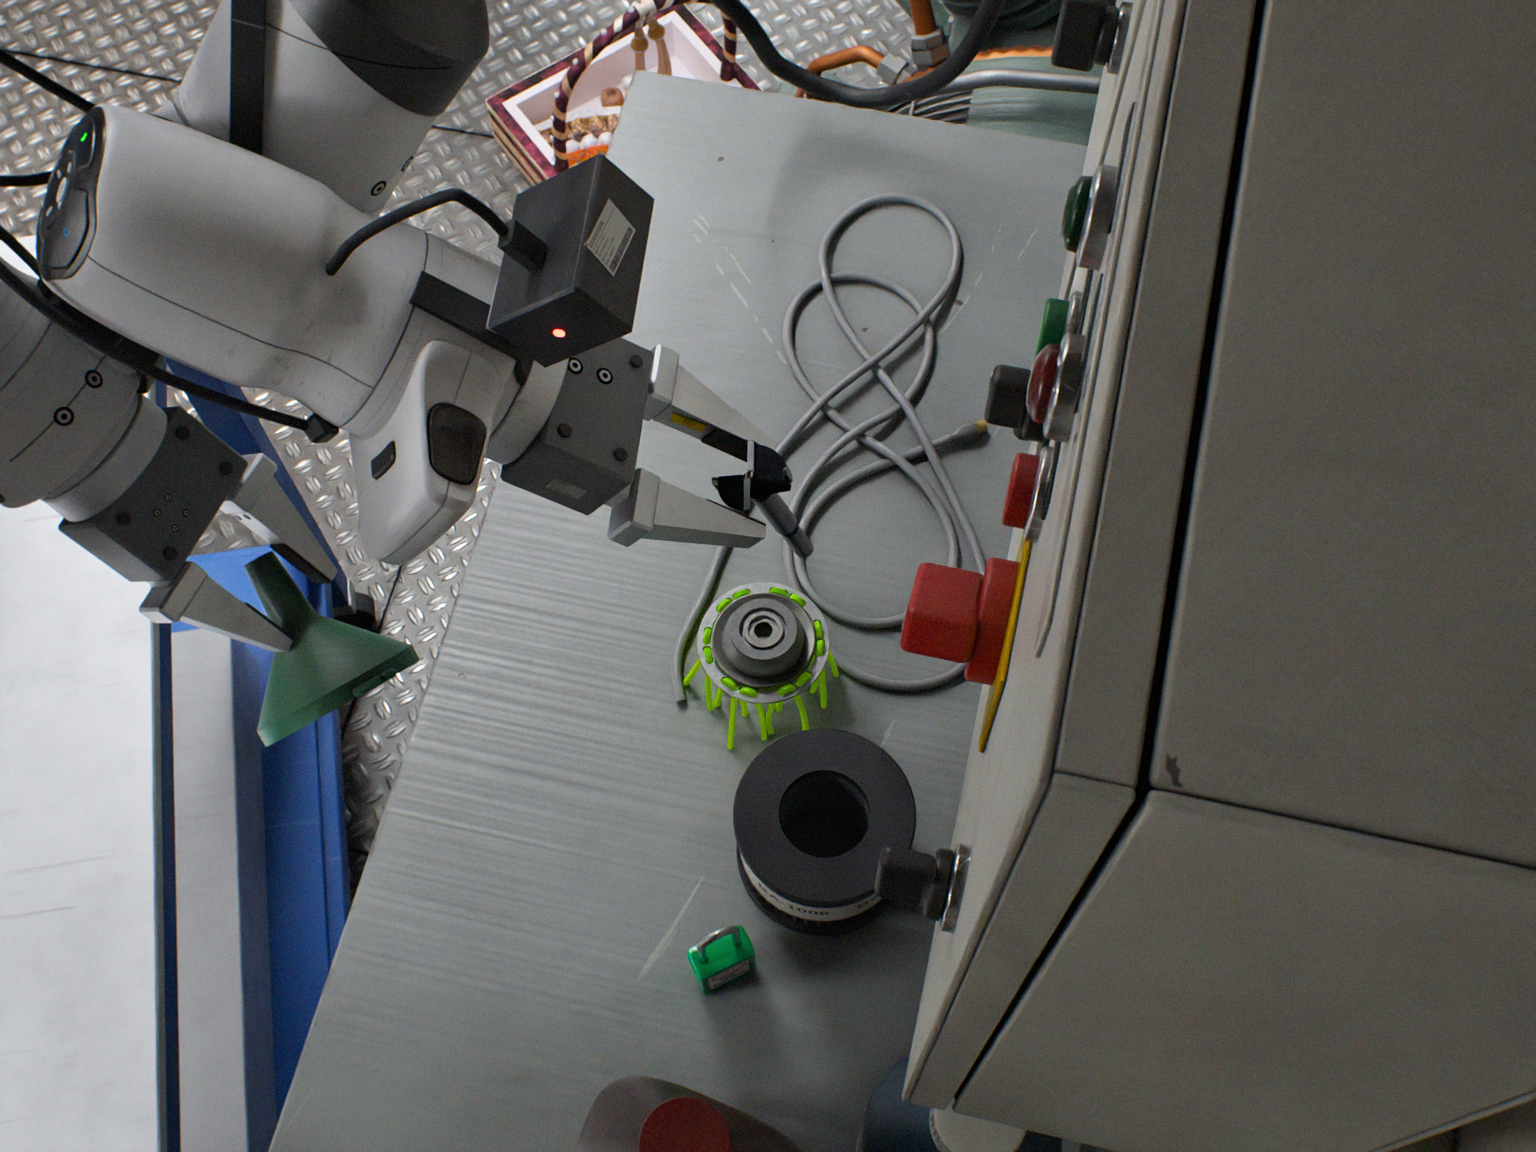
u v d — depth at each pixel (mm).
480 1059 986
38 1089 1101
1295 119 379
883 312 1192
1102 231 471
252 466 832
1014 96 1409
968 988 485
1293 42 388
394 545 693
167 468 790
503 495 1139
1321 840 312
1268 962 390
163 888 1175
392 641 862
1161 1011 456
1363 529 337
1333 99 381
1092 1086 574
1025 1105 638
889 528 1122
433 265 688
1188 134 378
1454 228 366
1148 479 343
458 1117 973
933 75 1159
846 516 1126
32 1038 1114
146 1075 1103
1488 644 327
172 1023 1151
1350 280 361
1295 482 342
